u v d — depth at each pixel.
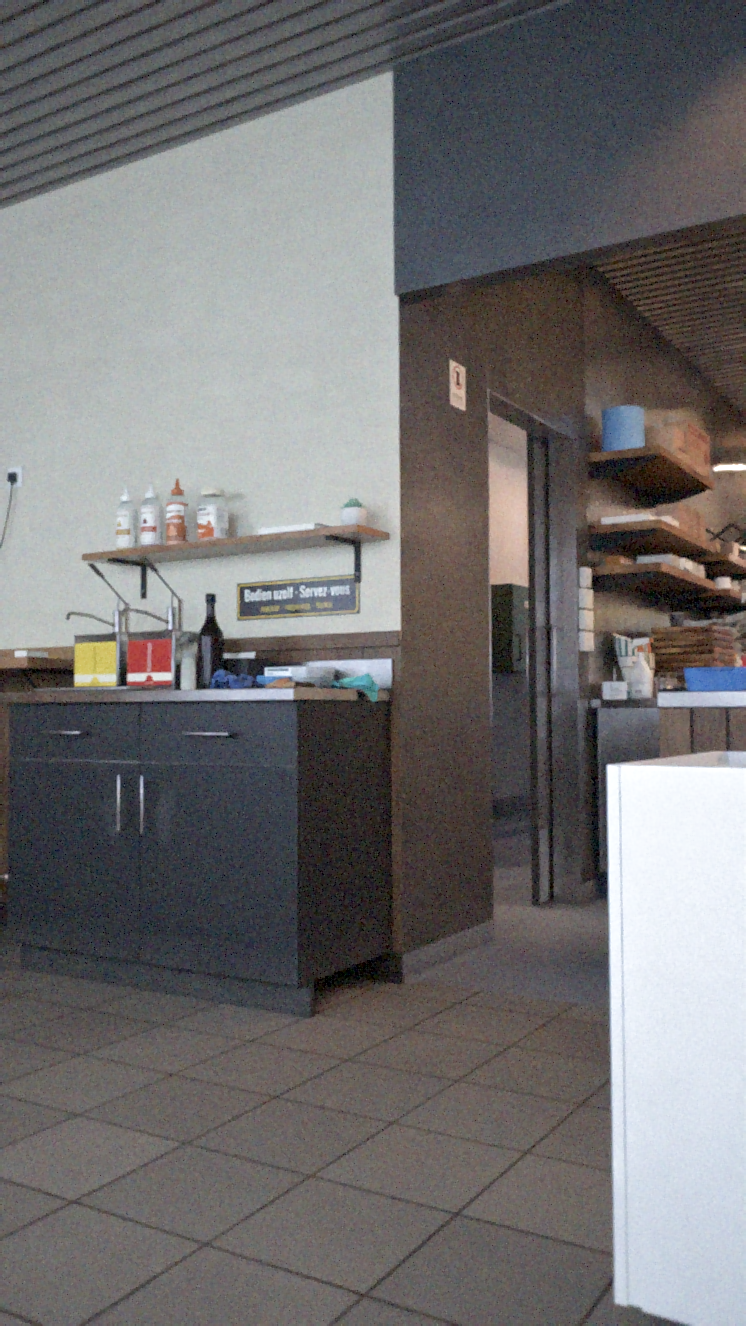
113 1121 2.296
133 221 4.138
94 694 3.401
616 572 4.911
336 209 3.657
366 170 3.600
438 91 3.434
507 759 7.222
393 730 3.475
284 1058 2.705
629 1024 1.458
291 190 3.757
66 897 3.476
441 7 3.241
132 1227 1.825
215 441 3.894
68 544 4.259
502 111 3.316
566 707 4.828
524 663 7.126
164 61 3.501
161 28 3.343
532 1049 2.765
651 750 4.796
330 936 3.150
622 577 4.924
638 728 4.829
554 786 4.845
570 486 4.853
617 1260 1.456
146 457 4.063
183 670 3.475
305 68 3.544
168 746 3.276
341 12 3.260
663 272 5.222
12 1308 1.580
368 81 3.608
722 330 6.049
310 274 3.703
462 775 3.822
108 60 3.494
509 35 3.312
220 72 3.564
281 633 3.715
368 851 3.341
